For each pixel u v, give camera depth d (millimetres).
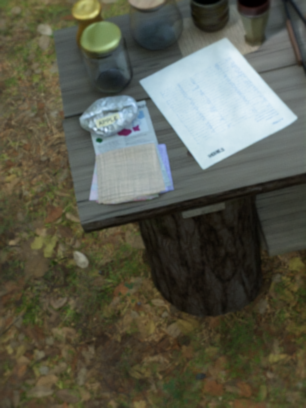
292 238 1824
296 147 1419
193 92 1533
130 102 1472
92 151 1487
